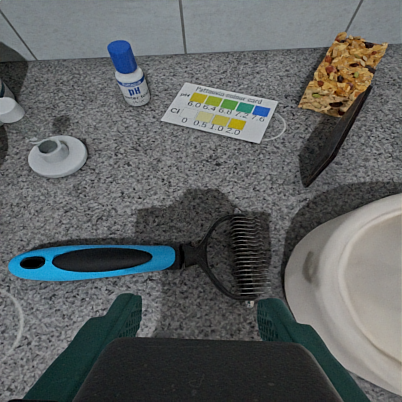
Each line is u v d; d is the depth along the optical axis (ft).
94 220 0.881
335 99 0.955
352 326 0.521
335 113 1.014
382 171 0.924
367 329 0.542
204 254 0.761
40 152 0.909
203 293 0.774
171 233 0.854
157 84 1.135
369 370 0.513
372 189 0.897
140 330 0.738
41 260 0.777
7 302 0.780
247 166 0.950
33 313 0.765
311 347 0.299
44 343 0.731
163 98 1.100
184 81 1.137
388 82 1.098
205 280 0.789
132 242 0.845
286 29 1.129
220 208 0.885
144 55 1.216
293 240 0.832
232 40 1.171
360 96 0.794
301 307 0.654
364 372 0.554
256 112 1.040
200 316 0.748
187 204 0.895
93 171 0.961
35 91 1.140
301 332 0.327
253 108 1.049
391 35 1.170
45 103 1.109
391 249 0.546
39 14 1.040
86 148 0.993
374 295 0.528
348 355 0.545
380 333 0.524
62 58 1.235
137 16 1.059
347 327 0.517
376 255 0.557
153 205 0.897
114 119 1.061
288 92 1.092
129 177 0.946
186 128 1.031
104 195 0.919
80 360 0.262
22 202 0.917
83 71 1.183
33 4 1.004
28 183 0.948
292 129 1.013
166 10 1.039
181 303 0.764
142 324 0.744
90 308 0.766
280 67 1.154
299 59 1.172
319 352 0.291
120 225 0.870
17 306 0.774
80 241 0.852
